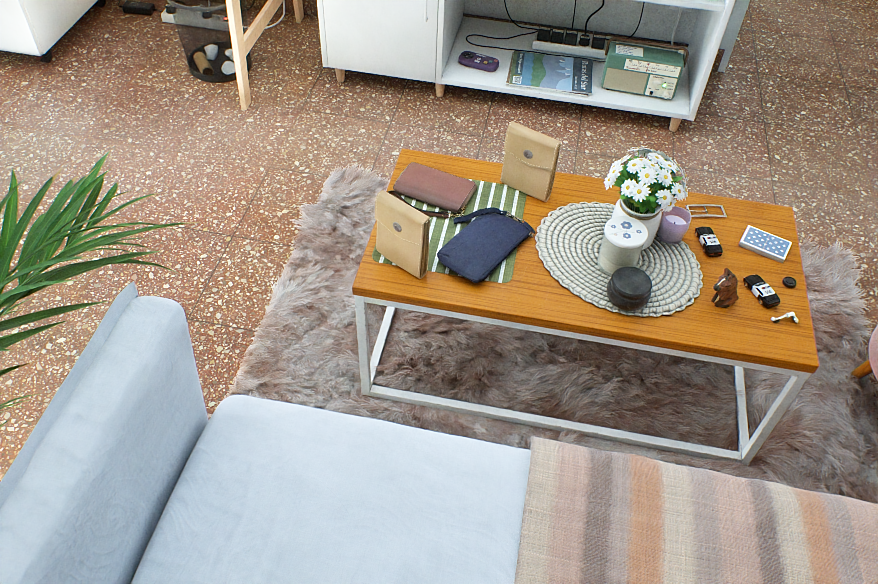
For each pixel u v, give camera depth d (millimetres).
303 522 1173
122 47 2766
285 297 1991
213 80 2632
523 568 1125
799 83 2769
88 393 1051
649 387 1846
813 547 1167
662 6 2670
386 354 1885
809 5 3147
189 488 1207
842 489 1674
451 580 1130
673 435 1761
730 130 2570
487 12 2815
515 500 1219
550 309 1506
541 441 1286
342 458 1256
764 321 1506
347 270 2056
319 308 1972
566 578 1115
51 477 967
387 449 1278
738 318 1508
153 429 1138
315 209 2195
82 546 994
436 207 1685
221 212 2224
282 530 1164
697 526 1183
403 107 2589
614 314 1504
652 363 1892
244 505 1189
